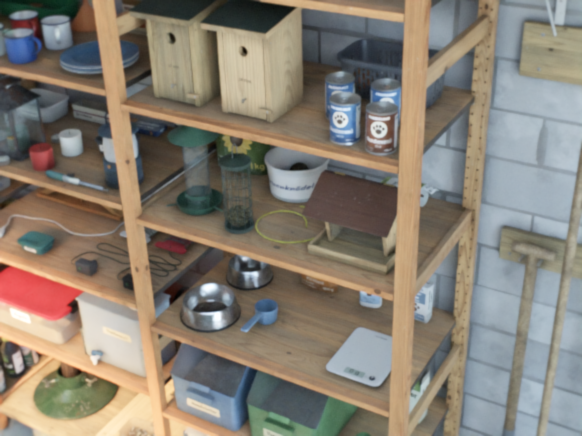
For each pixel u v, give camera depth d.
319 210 2.263
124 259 2.938
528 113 2.342
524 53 2.245
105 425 3.361
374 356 2.546
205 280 2.932
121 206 2.538
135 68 2.485
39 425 3.371
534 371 2.718
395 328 2.223
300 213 2.531
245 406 2.819
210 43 2.292
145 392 2.903
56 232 3.098
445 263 2.701
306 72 2.511
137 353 2.911
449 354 2.714
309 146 2.101
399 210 2.049
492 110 2.389
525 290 2.507
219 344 2.641
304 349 2.610
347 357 2.546
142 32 2.726
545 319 2.611
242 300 2.830
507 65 2.309
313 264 2.303
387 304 2.791
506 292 2.638
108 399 3.466
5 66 2.527
